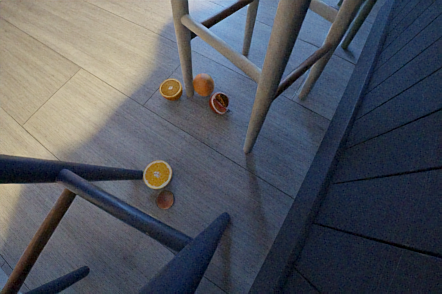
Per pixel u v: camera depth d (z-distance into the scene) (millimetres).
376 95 364
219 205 439
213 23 367
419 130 208
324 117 524
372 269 169
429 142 185
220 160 477
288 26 164
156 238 180
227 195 447
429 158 176
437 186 153
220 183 457
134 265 393
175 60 592
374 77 423
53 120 516
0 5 723
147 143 492
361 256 189
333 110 531
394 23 482
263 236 416
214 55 600
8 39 640
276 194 448
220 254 403
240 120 517
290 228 368
